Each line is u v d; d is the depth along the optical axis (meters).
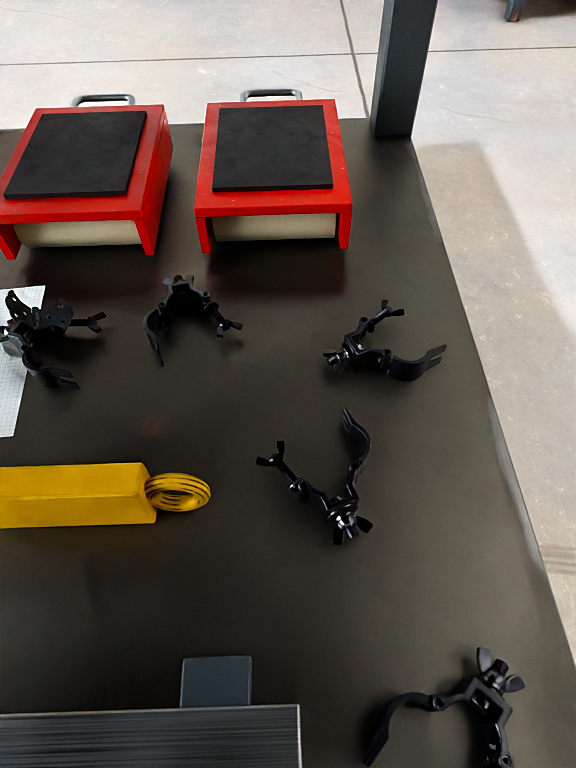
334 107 0.674
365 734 0.345
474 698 0.336
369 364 0.514
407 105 0.738
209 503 0.441
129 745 0.297
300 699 0.357
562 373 0.783
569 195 1.039
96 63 1.416
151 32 1.529
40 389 0.514
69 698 0.360
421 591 0.397
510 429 0.728
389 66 0.693
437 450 0.467
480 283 0.898
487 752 0.332
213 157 0.610
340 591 0.398
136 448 0.473
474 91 1.291
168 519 0.434
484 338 0.826
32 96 1.314
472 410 0.491
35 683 0.365
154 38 1.504
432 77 1.338
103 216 0.558
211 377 0.519
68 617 0.390
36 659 0.374
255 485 0.450
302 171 0.580
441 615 0.387
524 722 0.347
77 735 0.300
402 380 0.511
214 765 0.291
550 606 0.389
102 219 0.561
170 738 0.299
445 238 0.968
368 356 0.504
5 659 0.375
